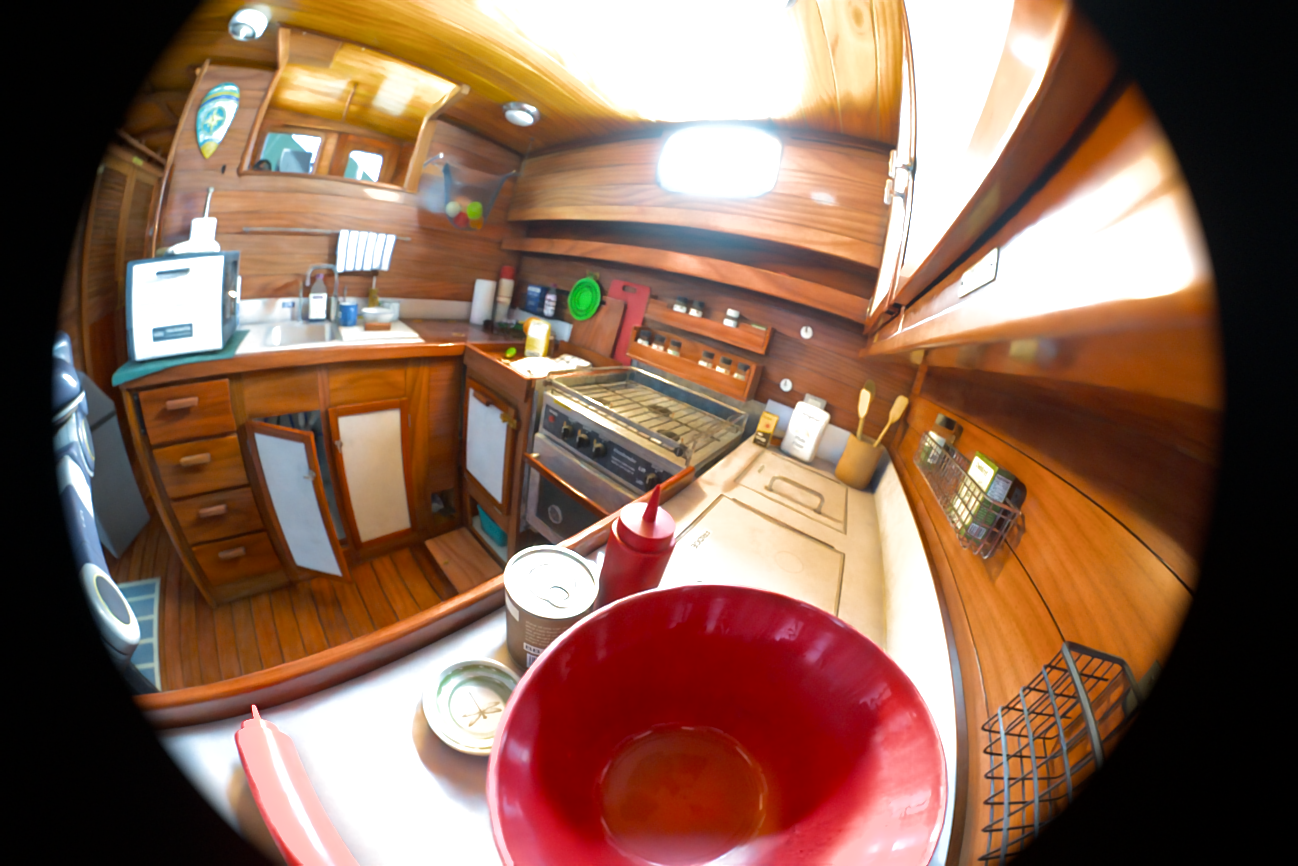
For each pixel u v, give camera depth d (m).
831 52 0.406
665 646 0.225
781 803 0.120
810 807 0.102
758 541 0.537
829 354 0.998
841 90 0.517
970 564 0.235
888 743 0.109
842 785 0.105
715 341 1.230
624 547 0.239
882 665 0.159
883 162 0.659
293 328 0.848
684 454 0.741
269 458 0.602
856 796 0.086
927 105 0.155
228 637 0.318
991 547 0.208
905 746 0.095
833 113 0.623
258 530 0.598
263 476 0.598
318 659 0.129
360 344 0.864
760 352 1.074
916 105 0.213
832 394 1.006
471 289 1.652
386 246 1.130
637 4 0.424
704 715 0.216
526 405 1.013
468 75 0.751
